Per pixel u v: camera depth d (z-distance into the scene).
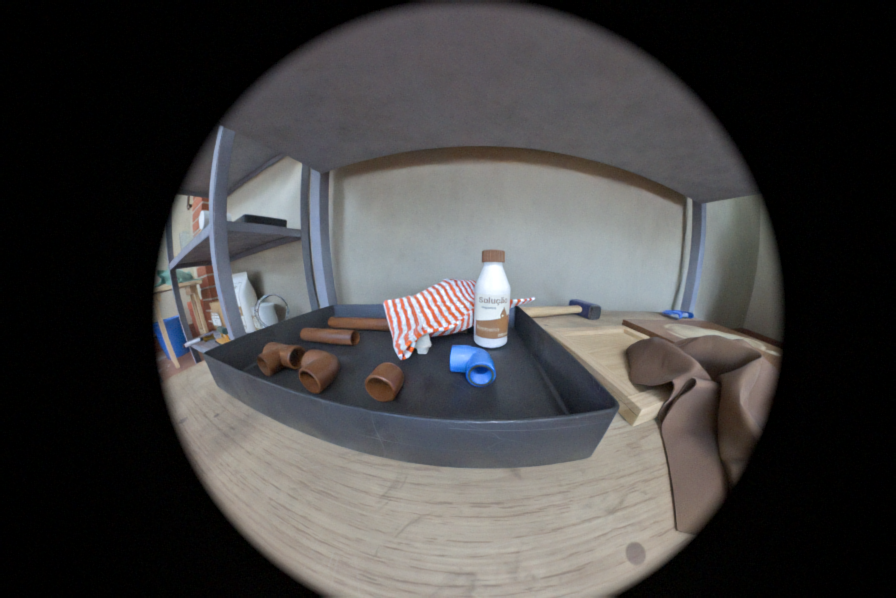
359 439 0.082
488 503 0.066
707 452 0.050
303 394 0.076
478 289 0.227
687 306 0.437
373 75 0.129
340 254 0.523
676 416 0.084
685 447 0.063
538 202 0.458
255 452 0.062
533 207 0.463
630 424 0.101
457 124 0.271
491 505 0.065
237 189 0.418
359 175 0.443
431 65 0.130
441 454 0.081
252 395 0.085
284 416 0.086
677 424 0.081
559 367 0.146
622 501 0.052
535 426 0.072
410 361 0.207
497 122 0.262
